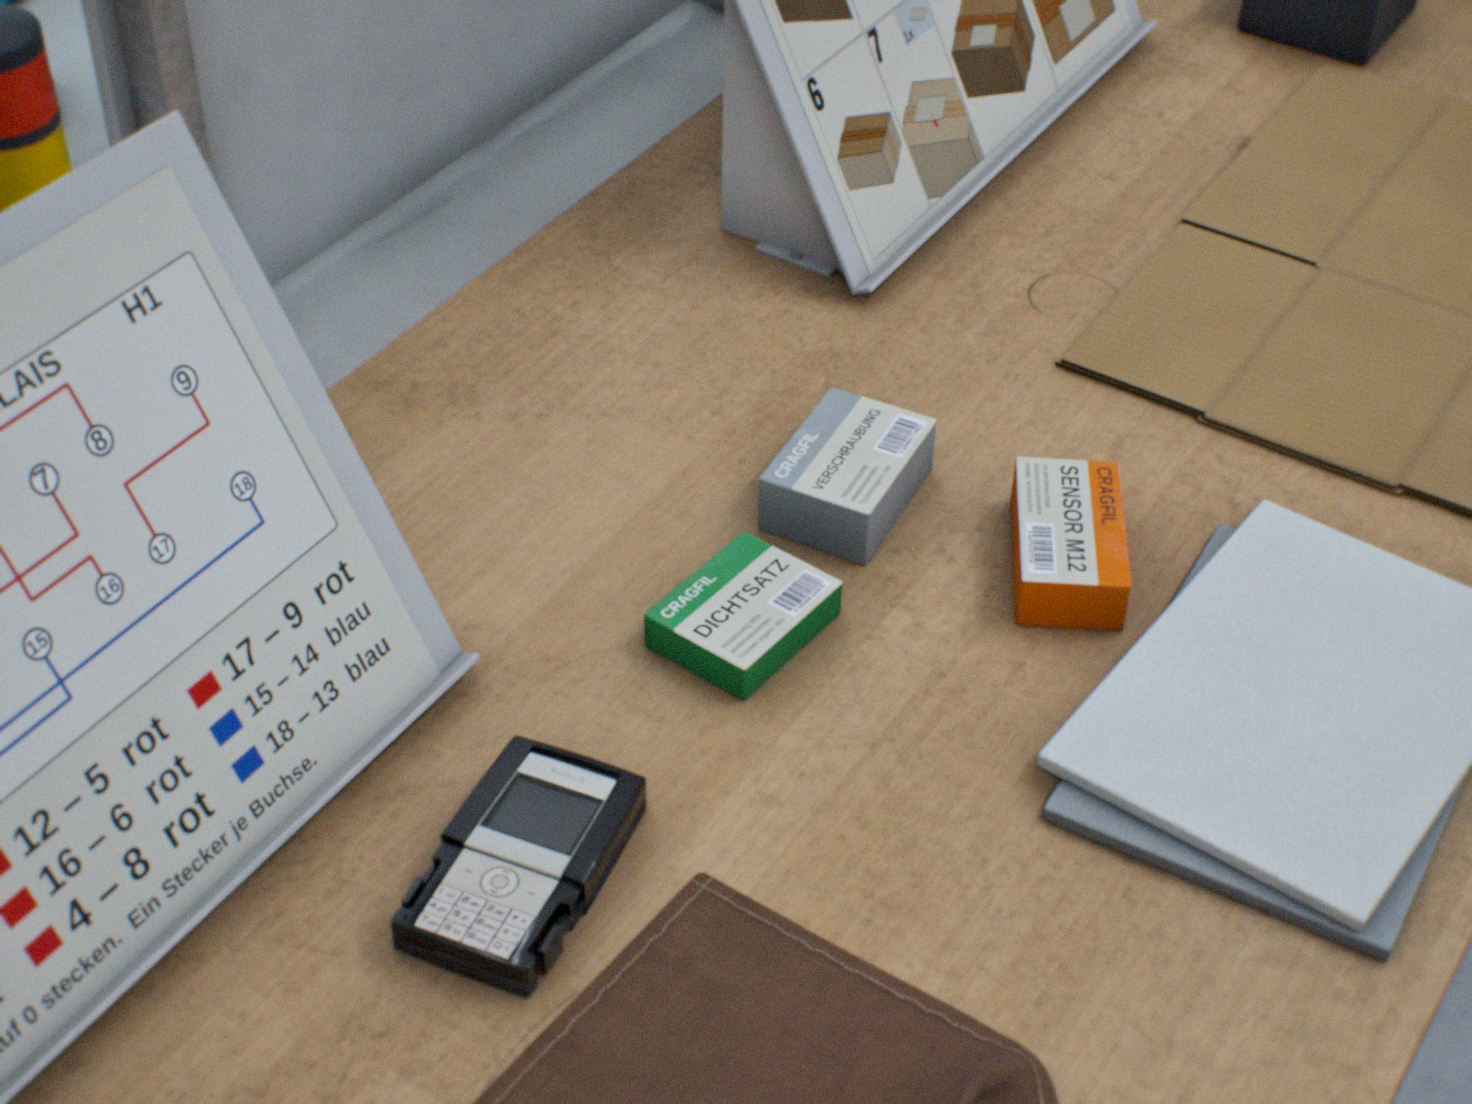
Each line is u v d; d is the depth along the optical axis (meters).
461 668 1.137
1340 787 1.079
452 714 1.135
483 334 1.397
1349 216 1.509
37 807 0.961
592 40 1.735
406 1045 0.976
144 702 1.004
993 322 1.416
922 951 1.021
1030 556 1.186
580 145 1.696
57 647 0.970
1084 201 1.532
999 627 1.193
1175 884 1.055
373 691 1.106
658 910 1.038
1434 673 1.142
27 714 0.958
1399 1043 0.986
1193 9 1.759
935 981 1.008
